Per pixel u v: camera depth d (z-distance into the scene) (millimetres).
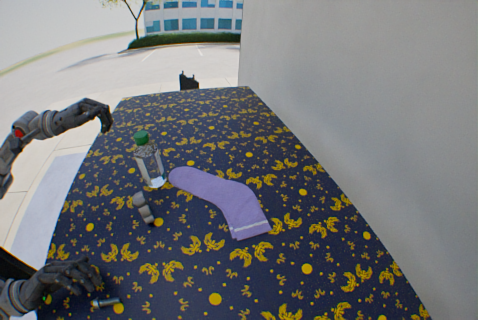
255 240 329
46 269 124
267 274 272
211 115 740
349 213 386
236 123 700
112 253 257
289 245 322
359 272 262
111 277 218
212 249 306
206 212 375
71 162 1425
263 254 305
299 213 388
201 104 825
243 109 808
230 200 403
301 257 300
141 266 252
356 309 201
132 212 344
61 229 255
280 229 353
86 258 206
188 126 658
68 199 325
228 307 218
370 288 230
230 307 218
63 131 260
